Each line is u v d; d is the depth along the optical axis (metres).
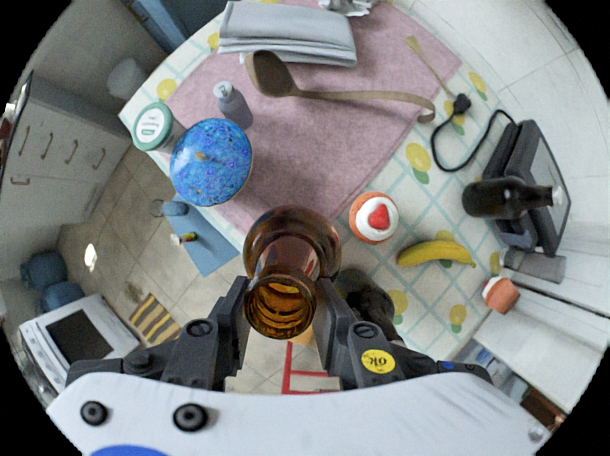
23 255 0.637
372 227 0.255
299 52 0.263
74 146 0.612
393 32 0.298
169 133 0.219
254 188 0.307
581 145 0.179
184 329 0.053
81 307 0.808
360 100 0.304
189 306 1.090
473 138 0.316
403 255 0.304
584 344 0.297
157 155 0.300
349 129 0.307
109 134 0.788
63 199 0.704
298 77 0.299
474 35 0.248
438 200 0.320
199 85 0.294
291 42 0.255
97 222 1.039
